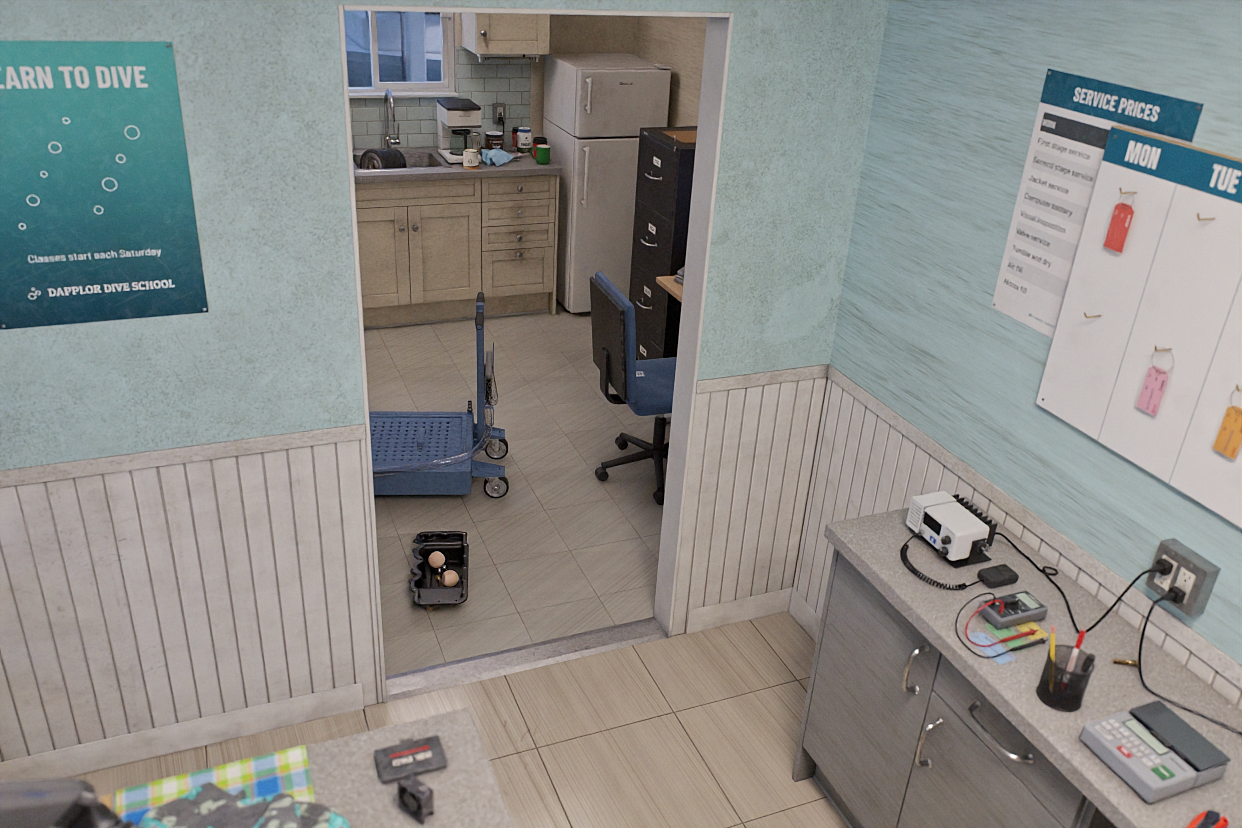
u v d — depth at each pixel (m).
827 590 2.691
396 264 5.656
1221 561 2.058
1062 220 2.322
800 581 3.626
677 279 4.628
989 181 2.521
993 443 2.626
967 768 2.245
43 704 2.740
